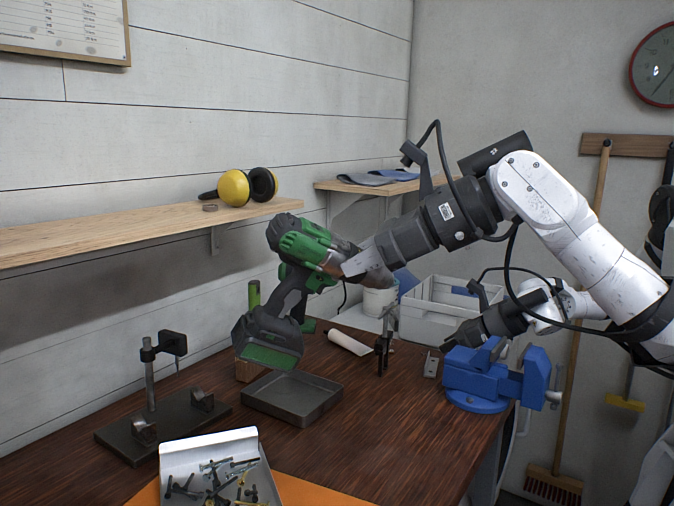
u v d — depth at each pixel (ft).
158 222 2.894
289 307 2.428
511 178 2.010
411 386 3.762
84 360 3.225
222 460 2.740
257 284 3.718
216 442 2.861
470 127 6.217
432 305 4.695
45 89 2.767
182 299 3.842
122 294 3.387
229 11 3.791
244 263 4.376
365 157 5.871
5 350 2.805
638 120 5.267
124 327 3.440
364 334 4.669
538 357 3.304
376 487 2.705
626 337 1.963
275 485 2.575
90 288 3.182
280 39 4.318
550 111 5.699
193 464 2.827
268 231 2.223
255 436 2.938
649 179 5.317
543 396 3.297
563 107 5.620
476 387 3.493
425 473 2.824
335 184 4.936
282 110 4.484
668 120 5.129
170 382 3.722
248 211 3.375
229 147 4.008
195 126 3.687
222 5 3.725
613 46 5.257
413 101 6.546
